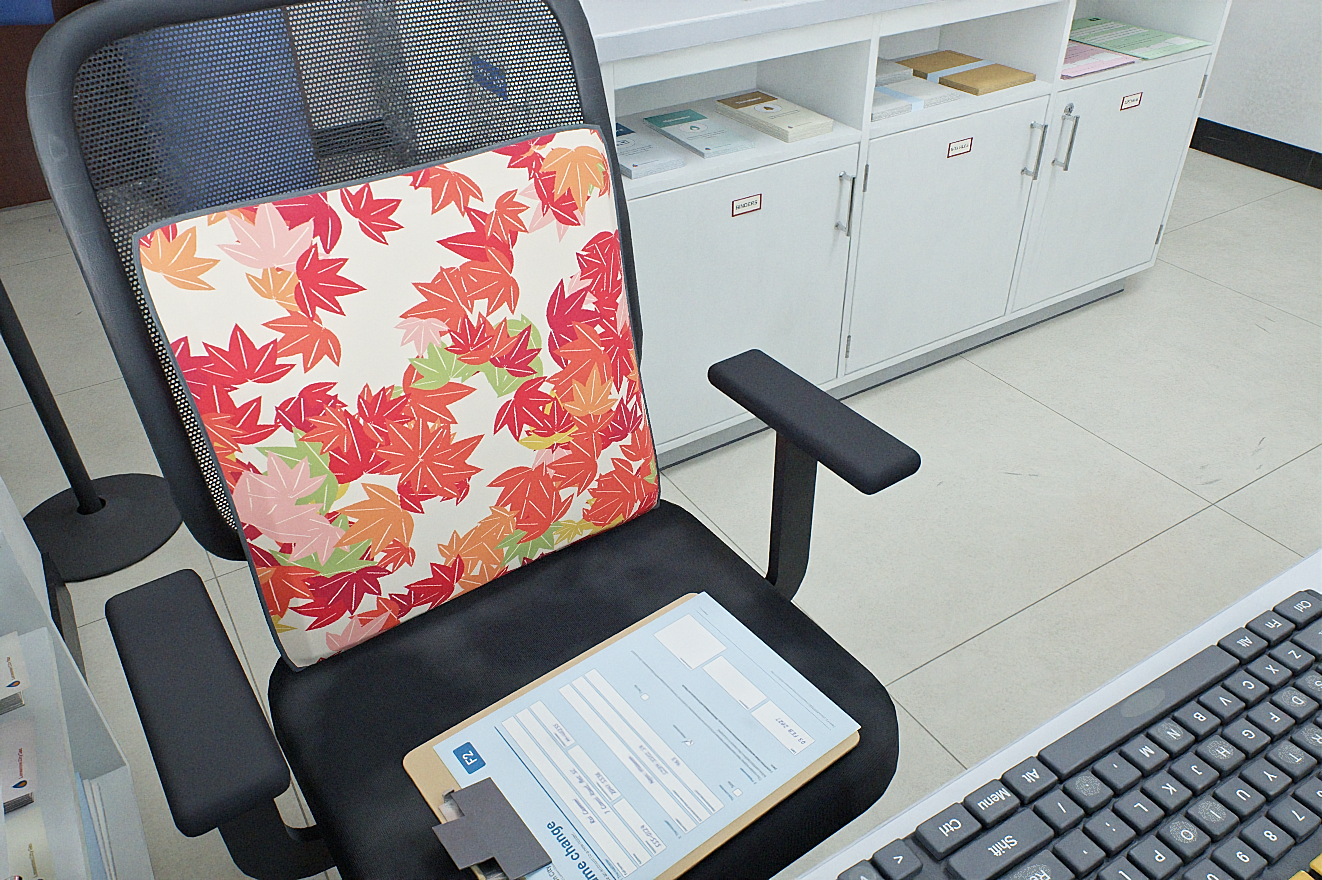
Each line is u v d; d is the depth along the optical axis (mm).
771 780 812
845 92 1735
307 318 790
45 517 1830
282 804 1360
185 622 733
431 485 879
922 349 2128
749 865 784
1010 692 1495
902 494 1879
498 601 985
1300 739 468
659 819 784
